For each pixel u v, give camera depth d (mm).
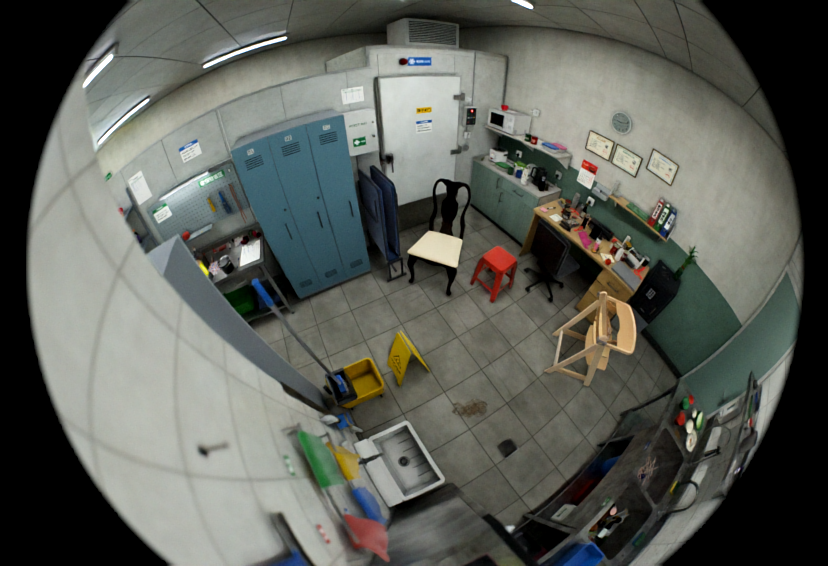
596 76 1507
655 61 805
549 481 1214
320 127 1555
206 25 600
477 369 2030
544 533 767
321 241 2235
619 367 1831
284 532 215
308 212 1972
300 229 2033
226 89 2410
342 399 1550
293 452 577
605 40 1129
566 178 2531
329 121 1558
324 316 2446
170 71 980
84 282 94
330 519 442
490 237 3295
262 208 1711
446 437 1615
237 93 2577
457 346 2203
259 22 1070
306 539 270
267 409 597
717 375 737
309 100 1683
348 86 1763
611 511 511
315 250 2263
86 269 102
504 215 3162
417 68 2053
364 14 1716
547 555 395
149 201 1268
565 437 1471
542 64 1979
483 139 3129
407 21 1861
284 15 1135
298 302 2568
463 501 759
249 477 300
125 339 170
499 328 2317
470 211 3740
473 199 3646
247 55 2197
